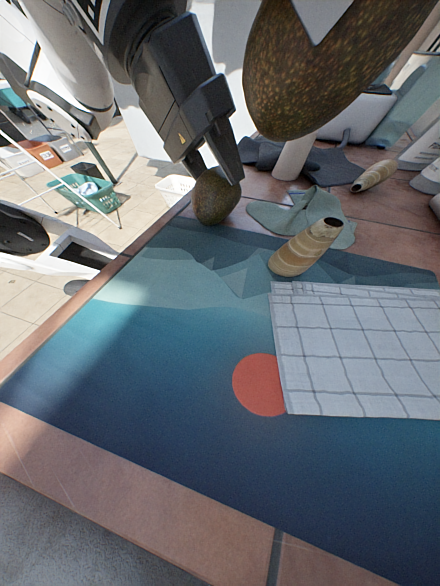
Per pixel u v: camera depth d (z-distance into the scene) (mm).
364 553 86
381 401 116
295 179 321
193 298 166
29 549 94
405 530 90
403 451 108
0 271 1147
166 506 93
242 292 172
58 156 2082
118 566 95
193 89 120
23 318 967
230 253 202
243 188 295
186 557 84
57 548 96
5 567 91
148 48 103
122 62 120
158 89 125
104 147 2437
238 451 105
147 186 1851
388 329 150
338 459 105
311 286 175
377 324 152
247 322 154
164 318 153
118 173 2001
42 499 111
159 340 142
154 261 191
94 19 98
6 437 107
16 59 197
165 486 97
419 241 229
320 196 246
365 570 84
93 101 216
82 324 148
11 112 3281
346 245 217
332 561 85
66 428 109
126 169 2066
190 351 138
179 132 147
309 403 115
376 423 115
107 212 1531
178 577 96
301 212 255
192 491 96
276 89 79
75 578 90
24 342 139
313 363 132
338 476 101
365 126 392
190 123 130
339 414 111
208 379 127
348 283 183
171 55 106
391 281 186
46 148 1899
